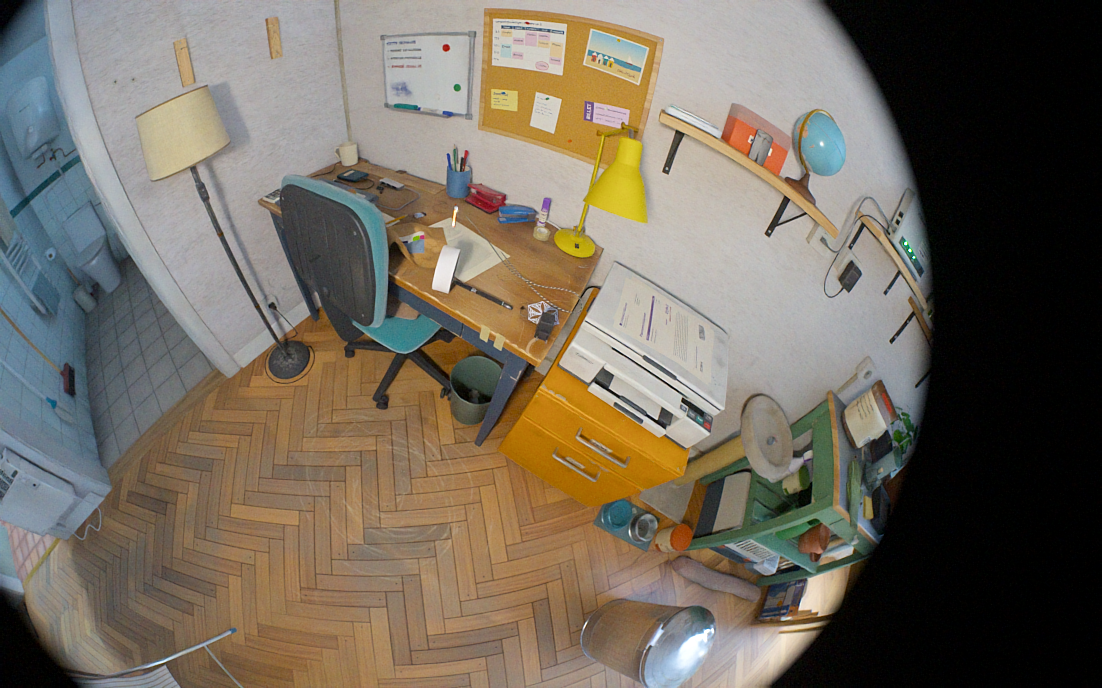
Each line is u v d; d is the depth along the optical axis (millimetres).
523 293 677
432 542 899
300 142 1069
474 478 1062
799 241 343
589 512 923
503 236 826
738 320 588
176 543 762
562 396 652
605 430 601
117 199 585
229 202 964
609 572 738
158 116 439
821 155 156
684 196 557
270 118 904
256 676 433
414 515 969
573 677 447
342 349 1471
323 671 512
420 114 943
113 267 1816
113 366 1326
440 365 1410
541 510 956
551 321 554
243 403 1256
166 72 502
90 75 297
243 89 751
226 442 1119
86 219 1535
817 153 163
